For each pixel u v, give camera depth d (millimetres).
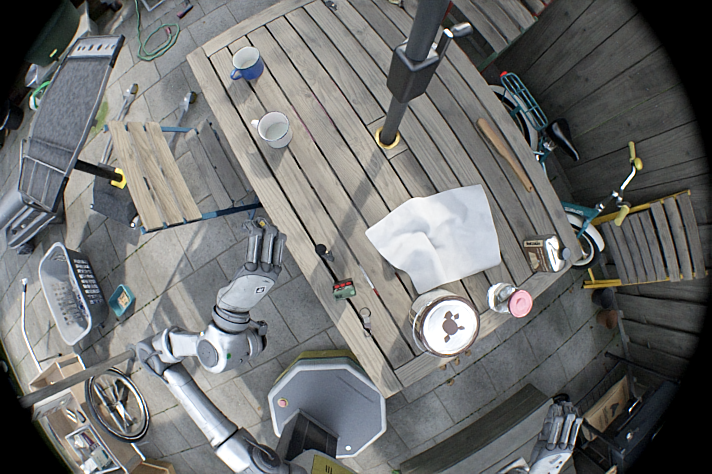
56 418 1200
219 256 1661
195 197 1675
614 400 1317
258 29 955
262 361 1637
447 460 1408
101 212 1578
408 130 936
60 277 1568
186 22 1729
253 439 701
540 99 1478
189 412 678
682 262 868
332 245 922
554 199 926
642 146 945
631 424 968
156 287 1654
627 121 966
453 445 1510
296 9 958
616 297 1580
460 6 1051
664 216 914
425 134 936
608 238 1287
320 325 1645
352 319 913
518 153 933
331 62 947
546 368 1626
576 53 1030
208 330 506
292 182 930
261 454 658
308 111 939
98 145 1695
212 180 1197
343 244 923
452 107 939
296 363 1446
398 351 909
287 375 1390
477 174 930
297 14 957
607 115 1072
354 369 1388
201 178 1679
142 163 902
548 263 790
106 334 1640
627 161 1085
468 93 942
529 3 1008
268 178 931
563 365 1625
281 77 945
